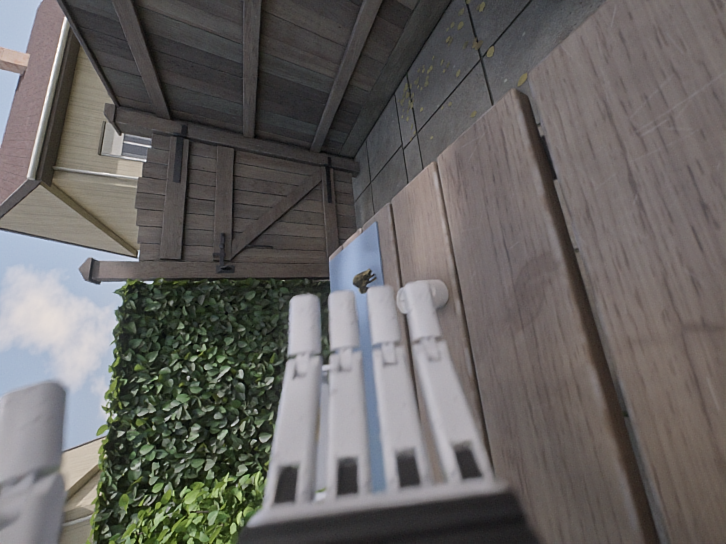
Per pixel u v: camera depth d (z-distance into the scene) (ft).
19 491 0.230
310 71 4.957
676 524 0.377
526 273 0.581
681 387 0.374
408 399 0.319
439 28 4.310
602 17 0.462
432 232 0.873
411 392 0.327
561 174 0.519
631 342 0.423
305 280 5.236
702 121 0.359
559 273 0.520
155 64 4.553
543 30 2.800
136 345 3.798
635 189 0.420
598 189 0.464
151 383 3.925
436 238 0.854
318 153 6.761
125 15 3.746
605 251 0.454
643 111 0.413
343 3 3.965
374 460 1.214
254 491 3.453
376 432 1.199
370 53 4.751
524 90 2.983
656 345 0.397
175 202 4.979
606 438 0.451
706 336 0.354
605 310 0.453
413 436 0.288
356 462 0.301
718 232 0.346
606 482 0.449
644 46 0.413
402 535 0.197
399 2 4.034
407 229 1.007
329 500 0.230
